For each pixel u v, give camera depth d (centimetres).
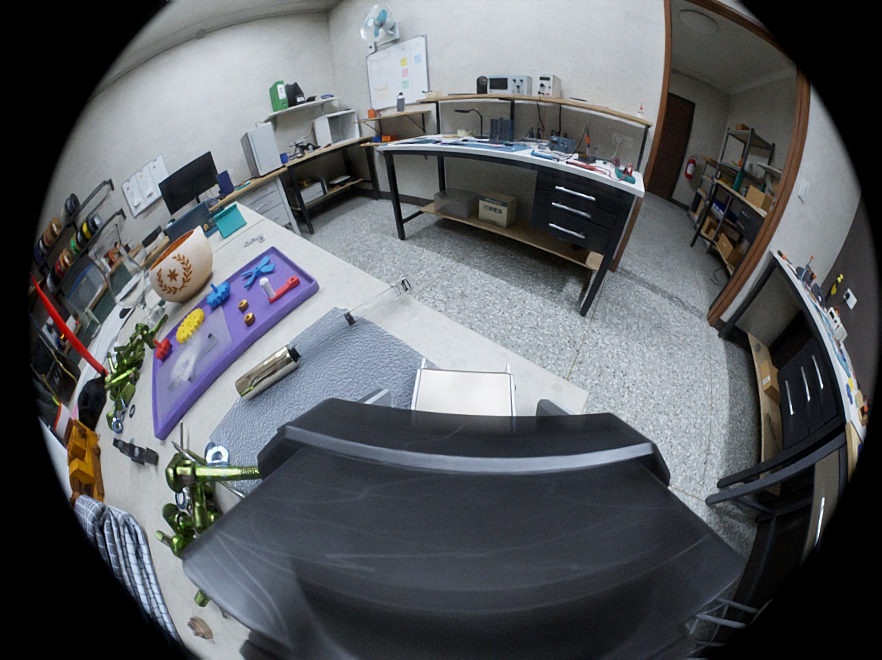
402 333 18.0
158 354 14.0
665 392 85.7
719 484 45.6
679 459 62.9
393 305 20.0
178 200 90.9
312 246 28.4
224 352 16.4
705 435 65.8
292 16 64.4
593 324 116.8
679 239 195.1
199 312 19.3
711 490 46.9
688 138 200.9
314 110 167.8
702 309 120.7
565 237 99.7
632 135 83.8
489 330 117.0
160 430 9.1
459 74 111.5
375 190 237.2
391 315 19.3
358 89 156.9
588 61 66.3
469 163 162.7
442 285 140.5
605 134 93.7
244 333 18.0
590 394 90.9
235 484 9.2
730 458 52.4
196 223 95.4
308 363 16.1
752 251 66.8
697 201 247.5
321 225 215.2
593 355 104.0
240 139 115.0
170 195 82.1
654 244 180.1
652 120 69.9
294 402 13.9
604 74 67.4
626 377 94.2
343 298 20.9
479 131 139.0
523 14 58.3
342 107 183.0
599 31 47.2
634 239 183.3
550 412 10.3
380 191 244.5
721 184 109.9
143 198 66.6
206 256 23.5
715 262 168.5
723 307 95.8
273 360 13.7
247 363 16.1
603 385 93.1
